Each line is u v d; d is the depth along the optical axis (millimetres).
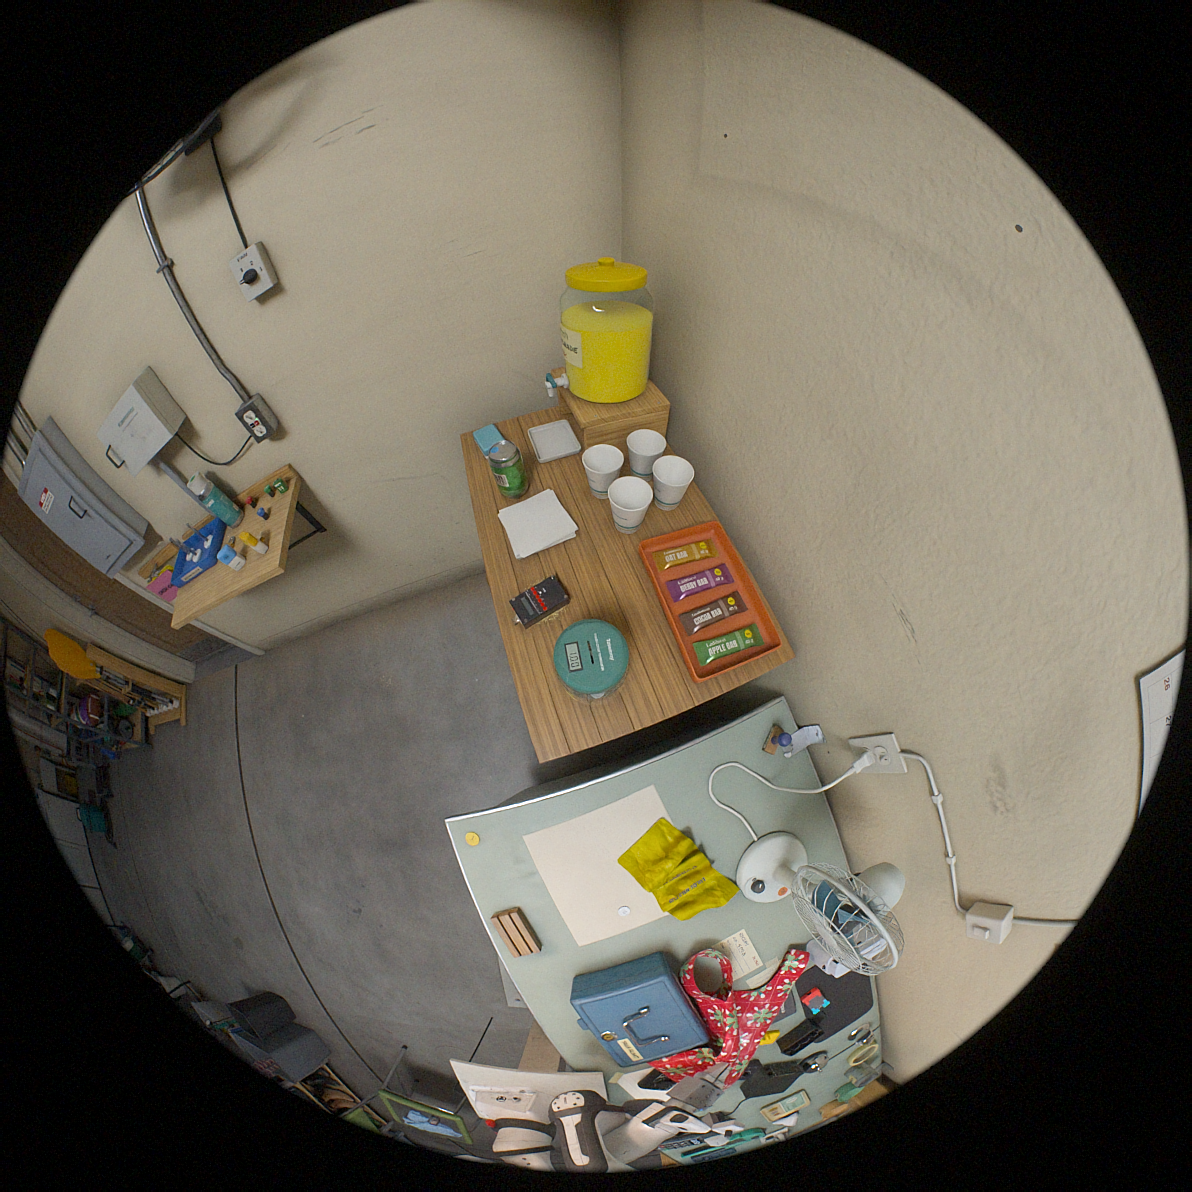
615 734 514
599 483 670
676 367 640
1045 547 124
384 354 643
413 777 1202
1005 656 178
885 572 334
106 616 647
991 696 194
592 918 439
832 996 251
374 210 349
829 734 506
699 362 559
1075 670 90
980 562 201
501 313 674
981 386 145
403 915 895
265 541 673
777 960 349
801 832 486
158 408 331
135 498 453
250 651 1362
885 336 220
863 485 332
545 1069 240
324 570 1173
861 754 402
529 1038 367
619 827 524
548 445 800
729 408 536
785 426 427
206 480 570
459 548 1403
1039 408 96
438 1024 579
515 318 697
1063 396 67
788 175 183
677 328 572
